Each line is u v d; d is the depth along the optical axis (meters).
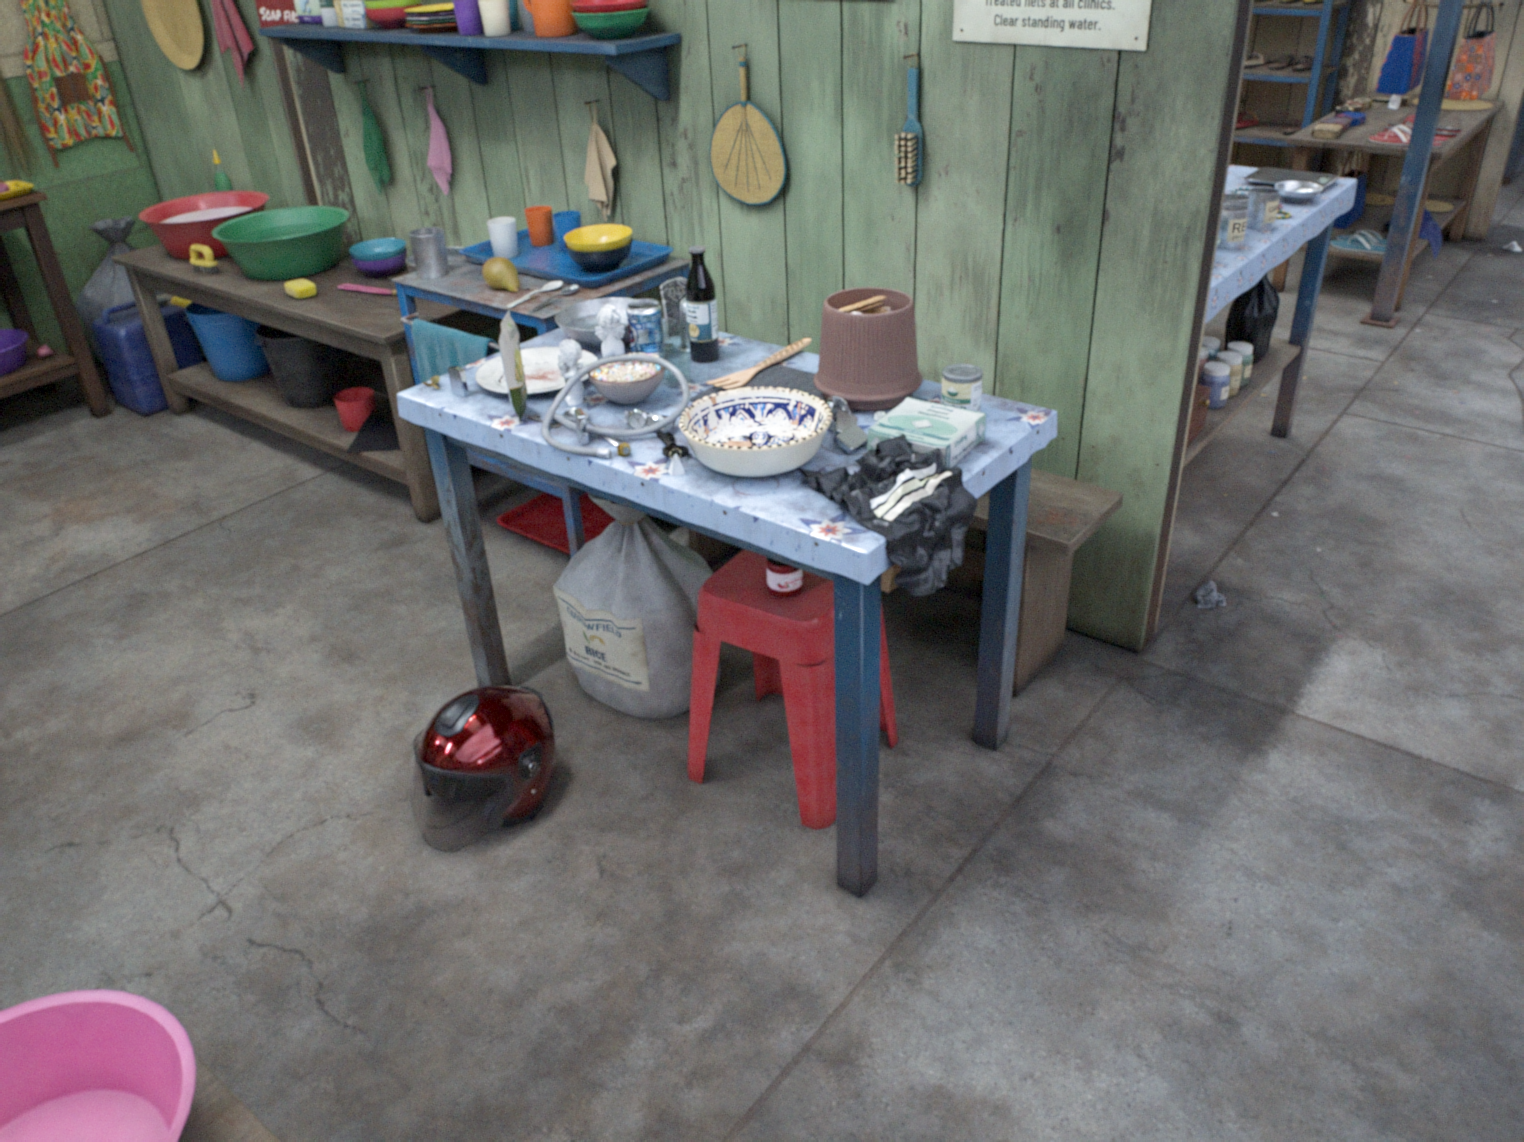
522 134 3.185
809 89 2.556
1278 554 3.015
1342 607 2.793
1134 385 2.381
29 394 4.433
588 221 3.173
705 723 2.279
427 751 2.176
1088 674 2.613
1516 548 2.988
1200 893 2.050
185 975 1.989
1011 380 2.558
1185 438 2.453
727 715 2.546
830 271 2.739
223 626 2.946
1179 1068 1.754
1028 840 2.182
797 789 2.212
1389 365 4.071
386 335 3.049
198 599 3.065
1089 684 2.582
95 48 4.277
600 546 2.482
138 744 2.546
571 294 2.749
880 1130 1.692
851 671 1.828
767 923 2.038
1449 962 1.893
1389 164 5.383
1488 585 2.846
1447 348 4.187
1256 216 2.813
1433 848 2.111
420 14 2.958
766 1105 1.735
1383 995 1.846
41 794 2.414
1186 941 1.960
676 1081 1.777
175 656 2.838
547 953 2.002
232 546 3.308
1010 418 2.029
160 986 1.971
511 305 2.685
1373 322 4.408
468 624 2.540
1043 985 1.898
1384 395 3.851
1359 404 3.797
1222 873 2.087
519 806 2.247
